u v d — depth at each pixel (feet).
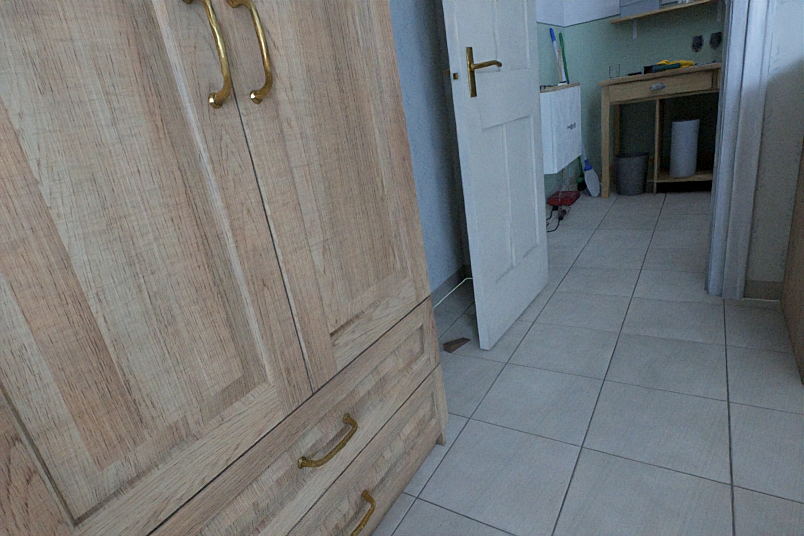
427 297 3.806
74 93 1.602
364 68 2.928
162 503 1.962
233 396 2.260
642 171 11.597
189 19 1.931
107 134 1.698
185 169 1.969
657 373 4.894
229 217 2.153
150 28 1.819
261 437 2.399
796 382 4.432
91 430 1.713
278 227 2.407
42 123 1.530
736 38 5.171
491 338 5.822
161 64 1.864
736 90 5.335
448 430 4.569
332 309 2.830
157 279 1.888
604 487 3.655
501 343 5.973
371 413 3.226
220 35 1.891
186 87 1.942
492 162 5.544
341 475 2.979
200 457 2.102
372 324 3.164
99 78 1.664
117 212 1.743
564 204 11.818
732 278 6.025
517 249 6.292
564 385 4.950
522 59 6.024
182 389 2.011
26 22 1.478
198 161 2.033
